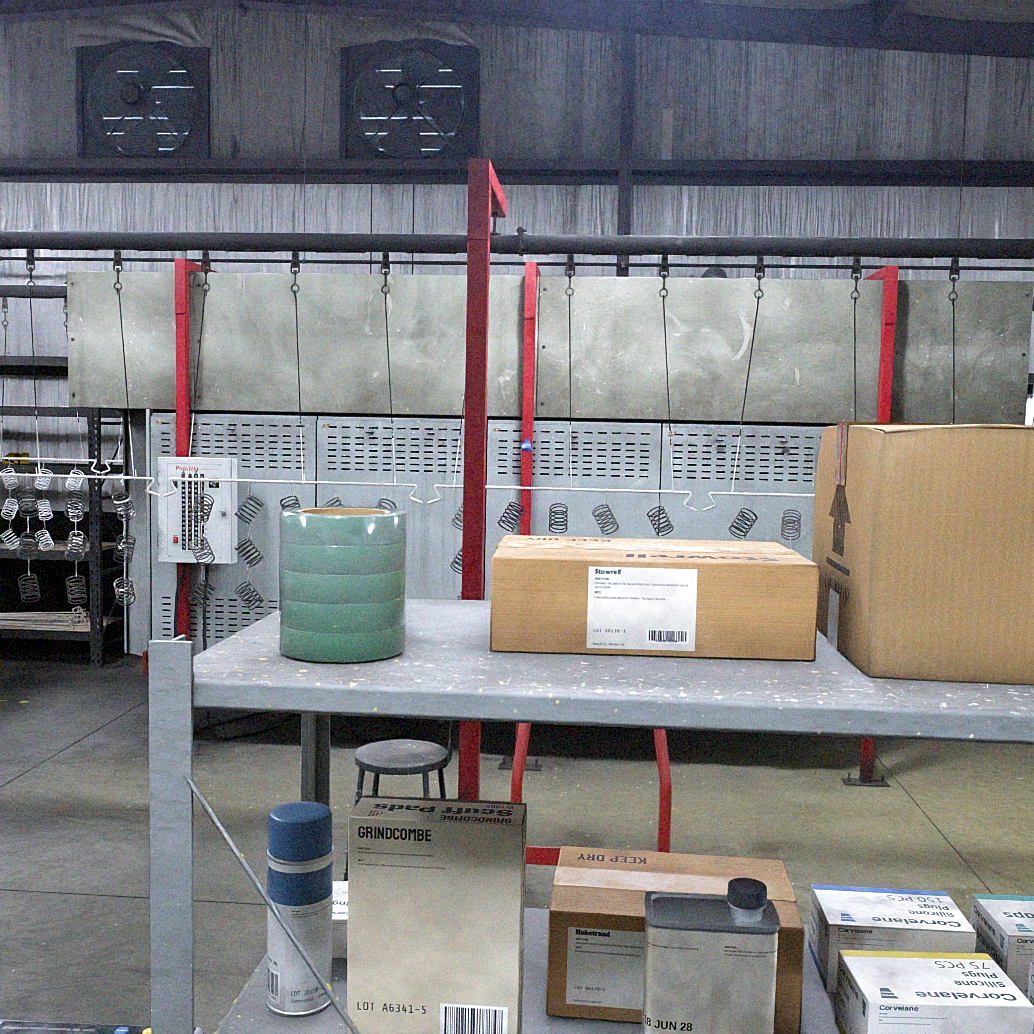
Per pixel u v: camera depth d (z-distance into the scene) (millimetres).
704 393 5607
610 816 5076
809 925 1226
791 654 980
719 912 950
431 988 986
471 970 982
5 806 5035
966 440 892
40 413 7709
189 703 867
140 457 6257
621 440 5639
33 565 8487
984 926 1170
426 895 979
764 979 921
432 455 5724
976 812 5239
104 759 5762
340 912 1193
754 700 839
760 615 979
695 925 920
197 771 5598
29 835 4691
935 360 5502
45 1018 3264
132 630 6405
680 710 841
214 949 3714
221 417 5823
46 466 7738
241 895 4142
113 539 8395
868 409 5548
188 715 868
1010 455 889
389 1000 990
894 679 917
